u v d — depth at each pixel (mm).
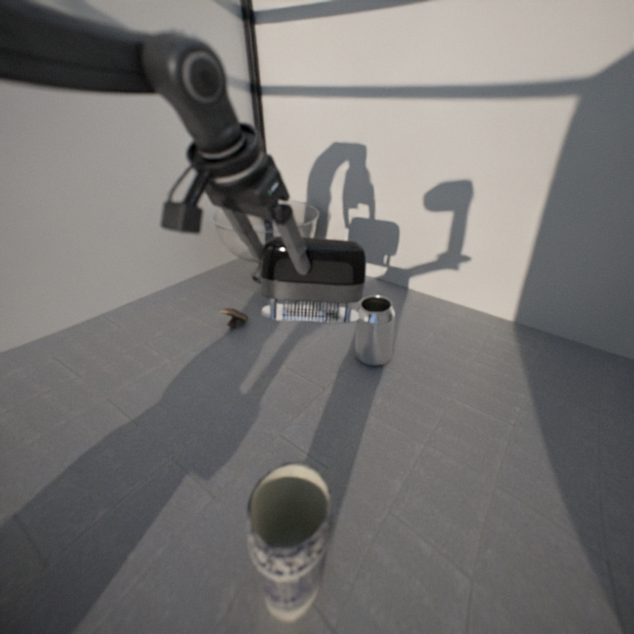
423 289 872
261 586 374
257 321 766
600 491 465
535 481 465
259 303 830
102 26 268
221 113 306
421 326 752
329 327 747
